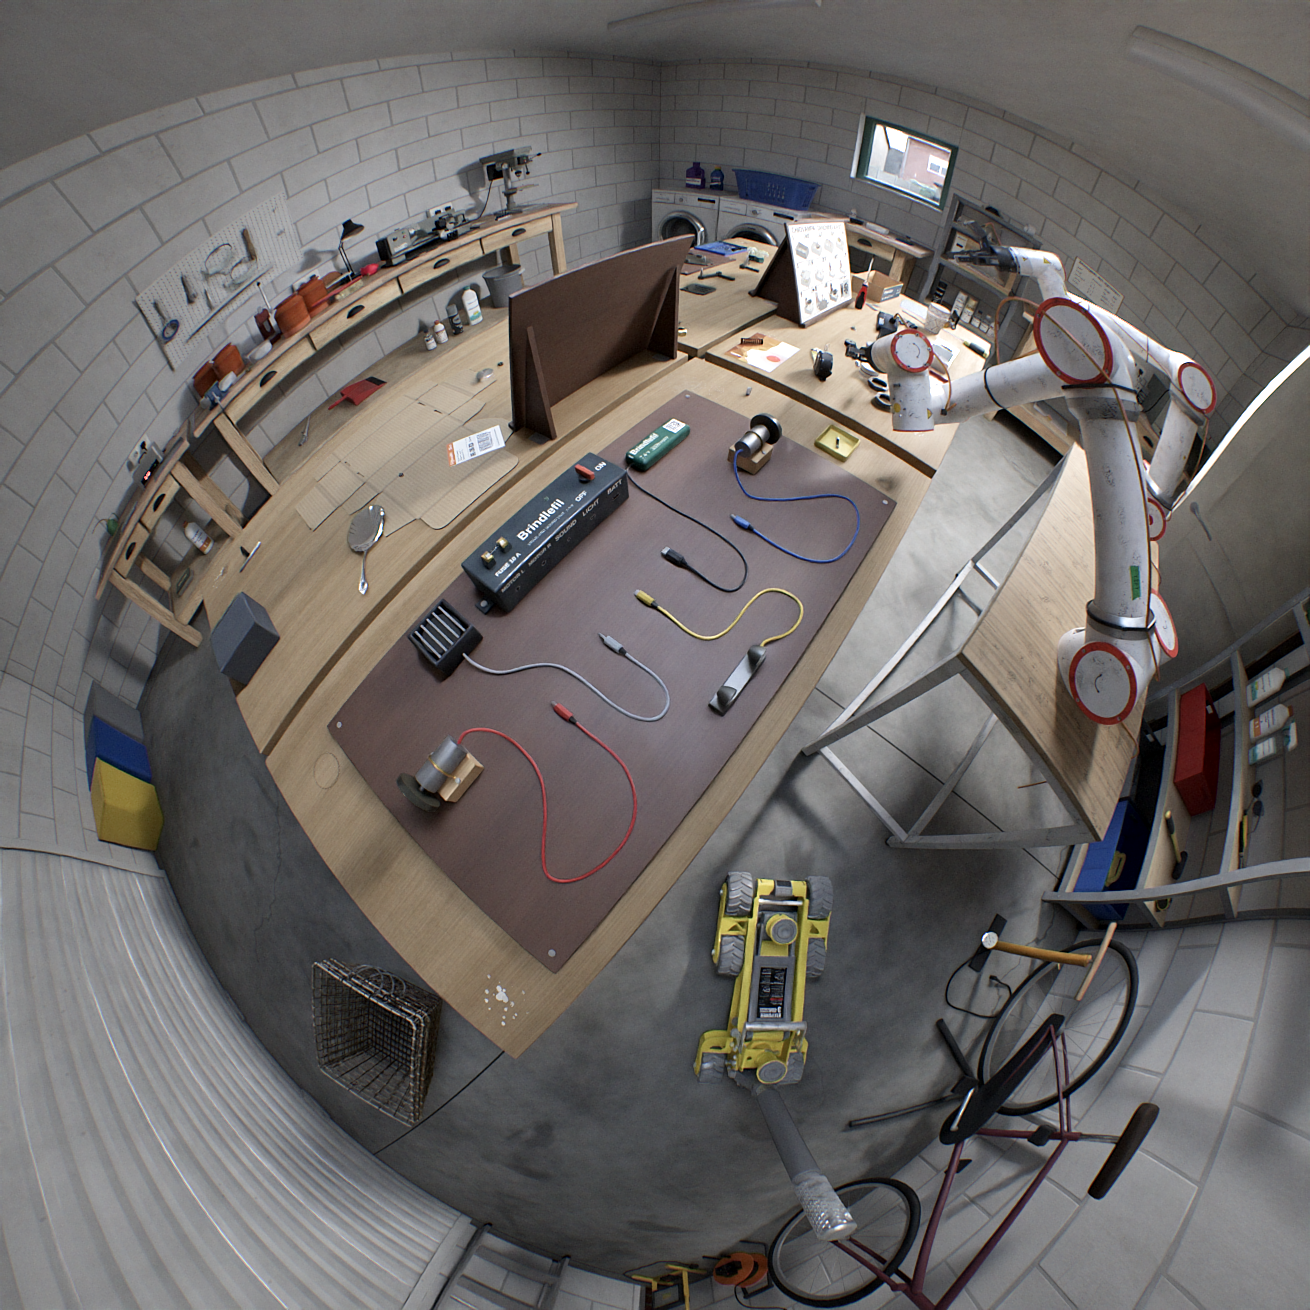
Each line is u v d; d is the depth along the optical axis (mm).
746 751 533
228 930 959
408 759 507
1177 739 776
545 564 585
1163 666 1020
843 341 917
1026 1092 560
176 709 1303
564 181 1646
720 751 520
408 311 1781
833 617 602
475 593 596
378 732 519
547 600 592
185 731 1267
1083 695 406
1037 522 686
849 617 603
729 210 1799
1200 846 525
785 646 571
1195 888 347
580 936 439
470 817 485
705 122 1282
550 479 691
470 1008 405
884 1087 888
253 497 1699
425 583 616
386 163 636
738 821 1253
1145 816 963
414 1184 544
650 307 705
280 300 979
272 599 611
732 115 1126
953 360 951
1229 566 450
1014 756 1315
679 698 544
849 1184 589
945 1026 941
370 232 1082
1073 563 627
